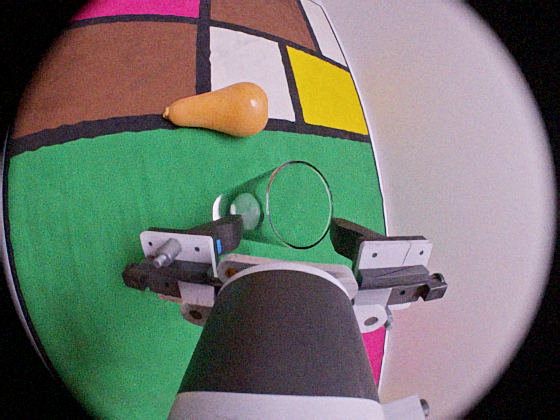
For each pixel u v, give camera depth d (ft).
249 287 0.193
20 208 0.317
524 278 0.598
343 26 1.449
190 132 0.733
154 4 0.585
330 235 0.541
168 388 0.549
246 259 0.254
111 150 0.559
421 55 1.004
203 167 0.768
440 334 1.152
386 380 1.573
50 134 0.396
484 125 0.793
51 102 0.374
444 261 1.177
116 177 0.574
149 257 0.319
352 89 1.464
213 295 0.274
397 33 1.077
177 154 0.710
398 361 1.479
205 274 0.296
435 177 1.188
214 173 0.793
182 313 0.249
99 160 0.534
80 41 0.397
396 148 1.409
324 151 1.168
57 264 0.409
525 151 0.567
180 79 0.712
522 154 0.592
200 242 0.309
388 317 0.292
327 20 1.466
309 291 0.183
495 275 0.814
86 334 0.428
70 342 0.373
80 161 0.487
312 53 1.226
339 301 0.188
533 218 0.564
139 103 0.617
